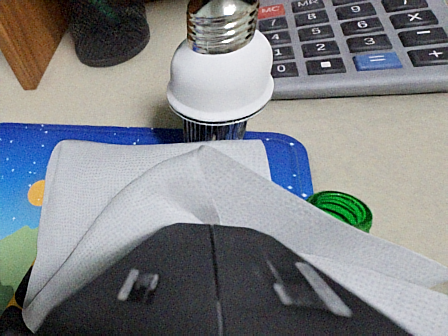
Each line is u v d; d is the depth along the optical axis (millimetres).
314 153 165
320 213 99
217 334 52
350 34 188
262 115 192
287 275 65
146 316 59
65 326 59
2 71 371
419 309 103
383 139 157
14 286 184
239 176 110
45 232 165
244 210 112
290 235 107
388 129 159
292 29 209
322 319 53
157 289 67
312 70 182
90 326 58
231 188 113
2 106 321
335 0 205
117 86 267
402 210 136
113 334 55
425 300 102
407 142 152
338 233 100
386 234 133
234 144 129
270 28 215
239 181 110
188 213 108
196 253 79
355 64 175
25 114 295
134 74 268
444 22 170
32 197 223
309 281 63
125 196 119
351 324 52
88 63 299
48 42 332
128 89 259
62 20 361
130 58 282
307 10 213
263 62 119
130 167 145
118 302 64
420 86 160
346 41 186
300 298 58
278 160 169
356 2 200
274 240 81
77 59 321
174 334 53
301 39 199
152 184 113
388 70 167
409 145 151
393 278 105
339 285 61
